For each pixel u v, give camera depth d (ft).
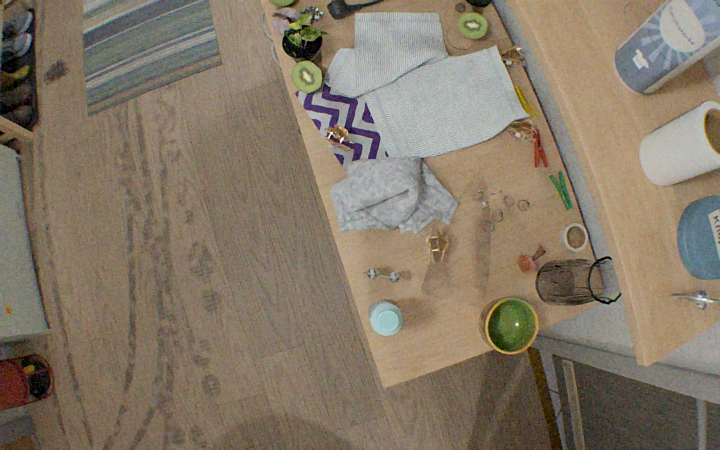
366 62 2.764
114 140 5.771
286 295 5.558
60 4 6.042
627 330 2.576
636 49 1.168
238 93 5.823
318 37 2.700
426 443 5.363
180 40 5.902
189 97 5.824
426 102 2.793
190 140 5.761
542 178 2.762
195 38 5.902
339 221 2.678
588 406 4.519
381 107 2.790
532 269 2.612
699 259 1.168
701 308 1.197
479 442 5.358
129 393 5.423
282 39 2.860
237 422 5.394
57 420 5.364
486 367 5.459
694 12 0.858
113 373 5.449
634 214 1.282
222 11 5.960
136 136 5.774
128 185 5.705
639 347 1.258
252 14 5.949
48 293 5.556
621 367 2.674
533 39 1.361
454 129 2.781
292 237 5.629
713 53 1.275
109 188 5.702
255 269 5.591
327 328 5.517
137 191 5.696
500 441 5.356
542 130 2.794
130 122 5.796
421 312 2.681
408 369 2.647
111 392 5.421
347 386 5.444
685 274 1.261
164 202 5.679
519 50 2.712
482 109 2.797
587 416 4.569
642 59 1.159
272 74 5.848
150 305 5.544
